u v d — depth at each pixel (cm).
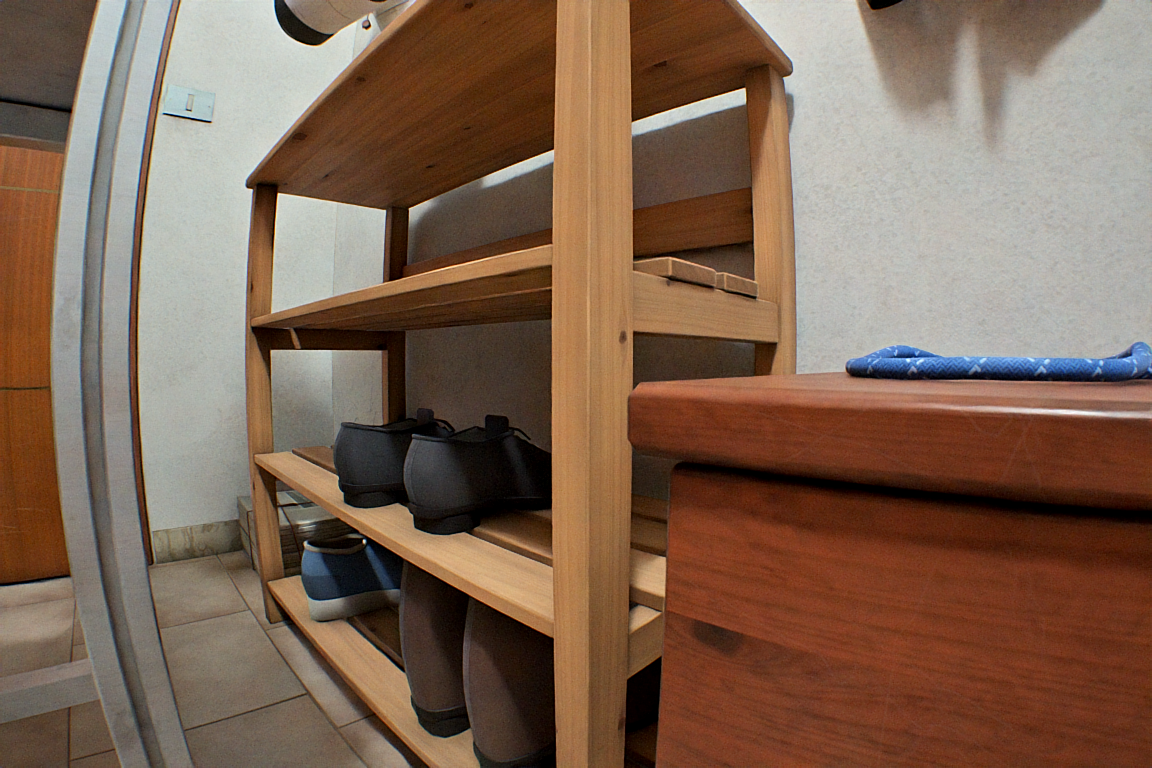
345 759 51.5
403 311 58.5
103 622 19.7
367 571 74.6
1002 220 38.7
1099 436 8.5
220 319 111.7
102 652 19.4
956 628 11.0
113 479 20.7
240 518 111.8
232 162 110.8
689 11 39.9
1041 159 35.8
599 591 29.4
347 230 127.3
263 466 76.2
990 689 10.2
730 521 15.4
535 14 40.8
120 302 21.0
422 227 101.2
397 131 64.4
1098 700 8.4
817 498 13.6
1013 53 36.1
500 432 55.5
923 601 11.6
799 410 13.4
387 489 55.6
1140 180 30.3
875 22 44.5
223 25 103.8
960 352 41.9
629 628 32.9
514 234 82.1
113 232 20.4
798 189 51.8
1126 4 28.6
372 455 54.7
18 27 24.6
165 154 98.5
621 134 29.9
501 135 67.7
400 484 56.7
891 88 44.3
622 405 30.5
